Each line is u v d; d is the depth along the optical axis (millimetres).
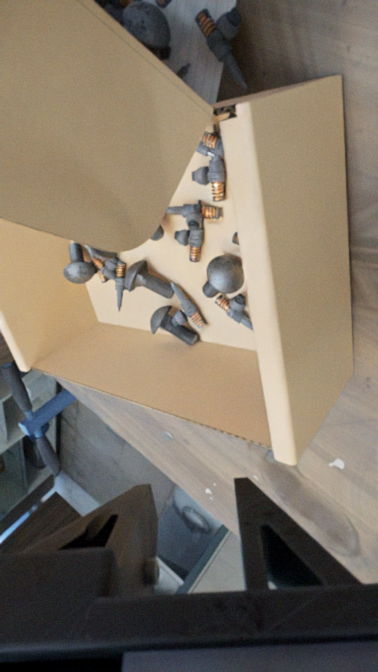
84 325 483
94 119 130
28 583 75
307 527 459
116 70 134
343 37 225
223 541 1930
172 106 156
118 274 413
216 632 64
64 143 124
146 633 65
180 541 2462
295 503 448
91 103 129
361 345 309
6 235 398
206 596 69
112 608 69
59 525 3439
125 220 145
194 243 336
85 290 477
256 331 219
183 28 272
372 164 246
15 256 408
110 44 131
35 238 422
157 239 342
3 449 2542
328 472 397
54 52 117
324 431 374
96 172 134
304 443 261
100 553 78
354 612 64
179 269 376
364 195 257
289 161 198
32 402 2789
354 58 226
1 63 107
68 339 469
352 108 238
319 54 235
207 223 333
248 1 243
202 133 171
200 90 286
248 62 259
